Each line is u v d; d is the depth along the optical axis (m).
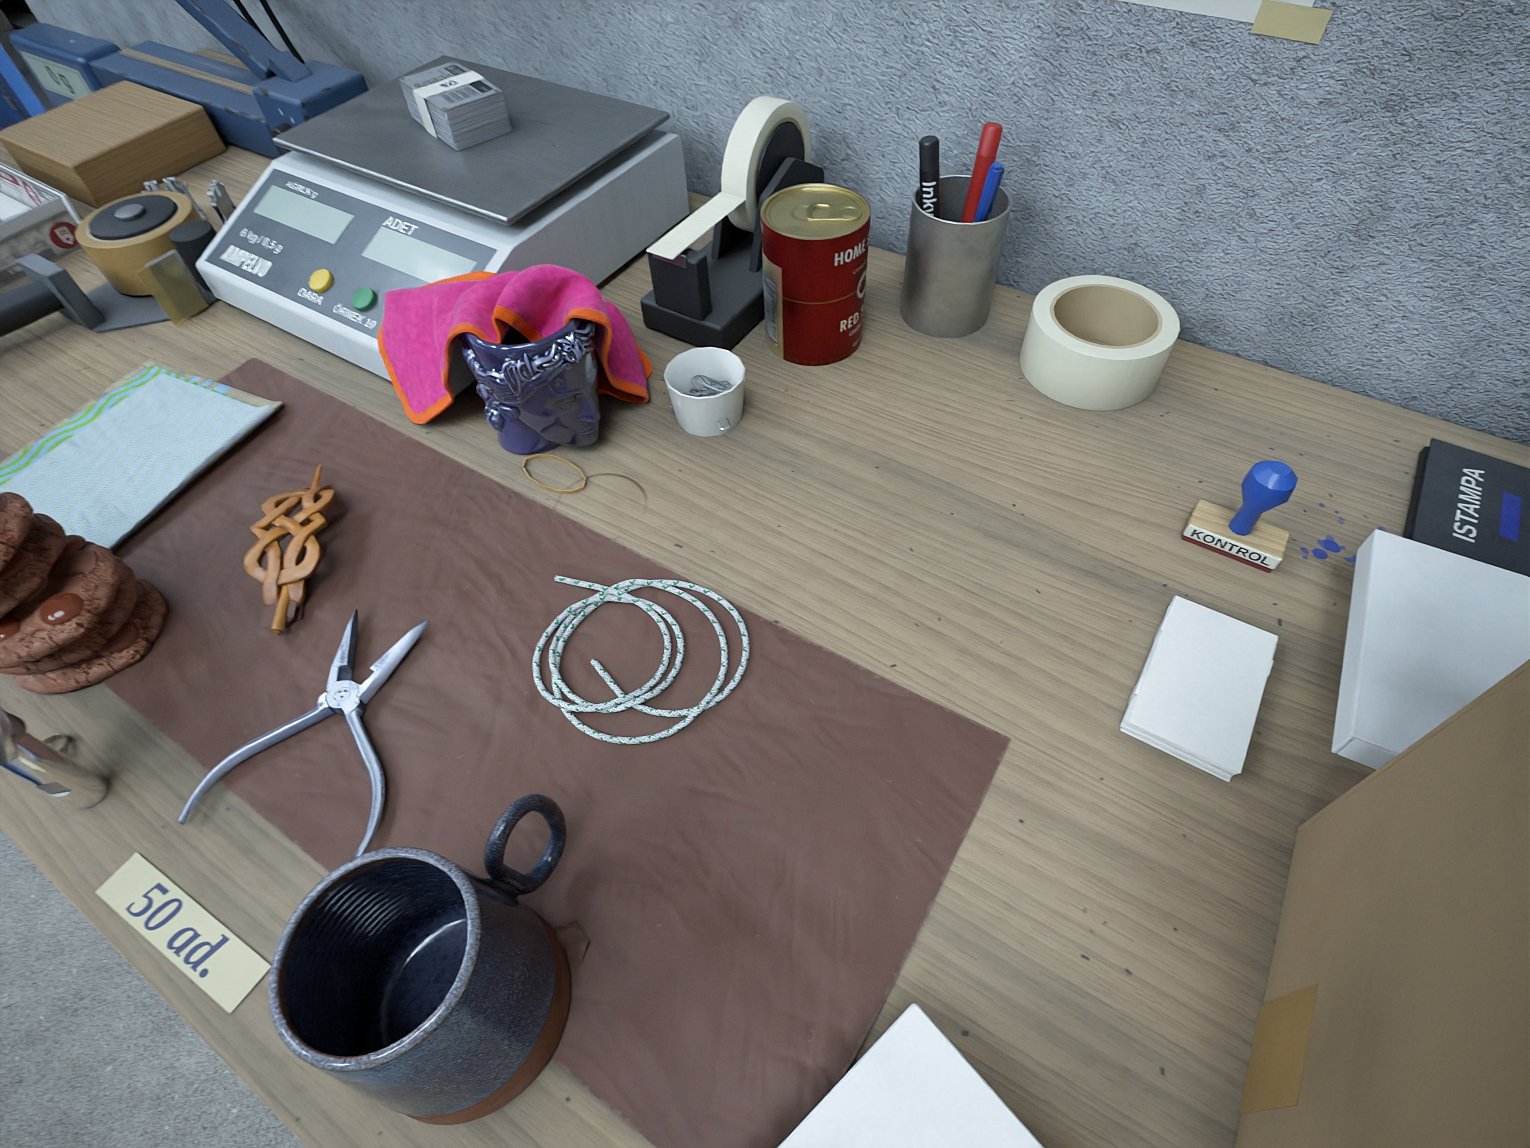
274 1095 0.355
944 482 0.568
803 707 0.462
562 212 0.647
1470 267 0.524
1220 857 0.404
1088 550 0.526
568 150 0.672
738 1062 0.355
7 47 3.270
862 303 0.633
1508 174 0.482
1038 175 0.635
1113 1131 0.337
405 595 0.521
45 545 0.451
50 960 1.193
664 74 0.758
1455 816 0.282
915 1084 0.306
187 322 0.719
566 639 0.493
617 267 0.731
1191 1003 0.365
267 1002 0.378
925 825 0.418
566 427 0.565
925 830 0.417
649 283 0.731
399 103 0.742
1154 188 0.596
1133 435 0.590
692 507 0.561
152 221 0.717
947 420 0.607
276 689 0.480
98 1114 1.071
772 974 0.377
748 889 0.401
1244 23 0.501
